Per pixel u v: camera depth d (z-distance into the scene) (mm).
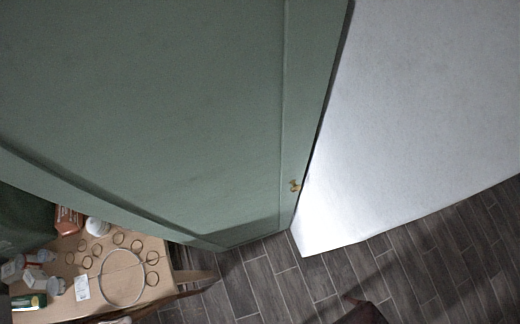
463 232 1505
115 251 783
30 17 107
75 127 216
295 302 1363
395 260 1452
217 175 462
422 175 208
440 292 1335
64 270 739
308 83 299
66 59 151
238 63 239
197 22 179
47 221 762
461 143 152
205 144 352
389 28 181
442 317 1260
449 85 145
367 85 248
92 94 194
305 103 339
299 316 1325
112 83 195
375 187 308
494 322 1191
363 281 1404
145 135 280
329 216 558
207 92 260
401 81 194
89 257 769
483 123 127
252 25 203
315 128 420
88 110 207
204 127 315
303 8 194
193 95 256
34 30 116
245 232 1128
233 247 1411
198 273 1163
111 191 361
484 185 145
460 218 1554
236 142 381
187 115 281
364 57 234
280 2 189
